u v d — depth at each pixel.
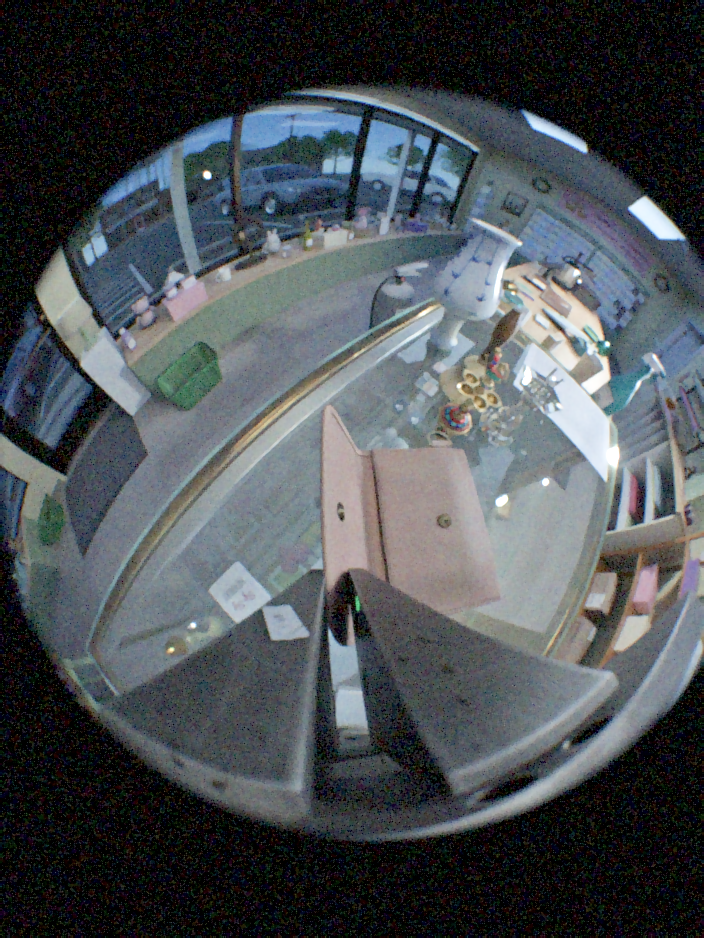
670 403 0.880
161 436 1.152
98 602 0.614
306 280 1.575
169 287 0.769
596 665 0.681
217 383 1.331
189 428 1.208
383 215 1.623
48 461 0.550
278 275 1.327
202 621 0.313
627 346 2.356
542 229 1.881
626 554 0.935
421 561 0.131
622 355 2.569
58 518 0.595
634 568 0.976
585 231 1.380
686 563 0.373
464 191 1.973
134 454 1.062
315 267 1.516
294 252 1.371
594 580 1.128
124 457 1.035
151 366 0.995
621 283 1.566
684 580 0.335
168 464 1.107
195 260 1.717
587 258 1.736
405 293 1.002
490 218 2.404
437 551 0.135
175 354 1.117
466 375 0.240
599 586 1.042
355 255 1.693
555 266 0.768
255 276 1.180
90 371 0.603
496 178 1.503
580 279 0.949
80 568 0.635
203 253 2.046
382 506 0.146
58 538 0.584
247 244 1.063
